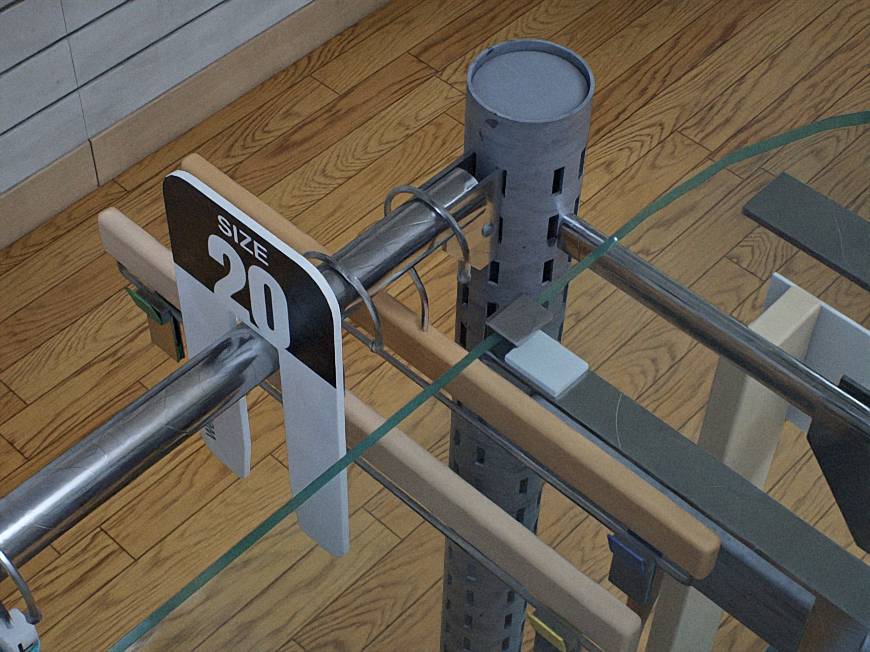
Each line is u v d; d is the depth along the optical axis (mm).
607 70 2675
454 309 2316
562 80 687
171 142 2538
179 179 592
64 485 574
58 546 2037
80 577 2007
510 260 730
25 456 2129
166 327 809
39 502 568
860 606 492
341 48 2699
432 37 2723
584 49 2710
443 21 2752
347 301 643
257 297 602
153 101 2453
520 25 2749
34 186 2352
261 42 2572
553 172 689
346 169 2505
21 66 2206
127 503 2083
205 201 587
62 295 2319
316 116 2585
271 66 2628
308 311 578
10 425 2162
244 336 620
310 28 2651
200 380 606
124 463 586
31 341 2261
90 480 578
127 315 2296
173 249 633
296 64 2670
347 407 707
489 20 2757
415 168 2509
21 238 2393
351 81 2644
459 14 2766
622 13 2777
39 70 2235
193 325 663
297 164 2510
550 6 2785
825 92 2649
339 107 2601
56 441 2146
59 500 572
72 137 2364
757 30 2753
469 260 675
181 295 654
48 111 2295
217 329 647
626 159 2532
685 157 2538
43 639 1948
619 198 2474
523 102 677
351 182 2486
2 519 563
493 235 715
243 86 2601
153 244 769
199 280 632
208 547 2040
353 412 705
